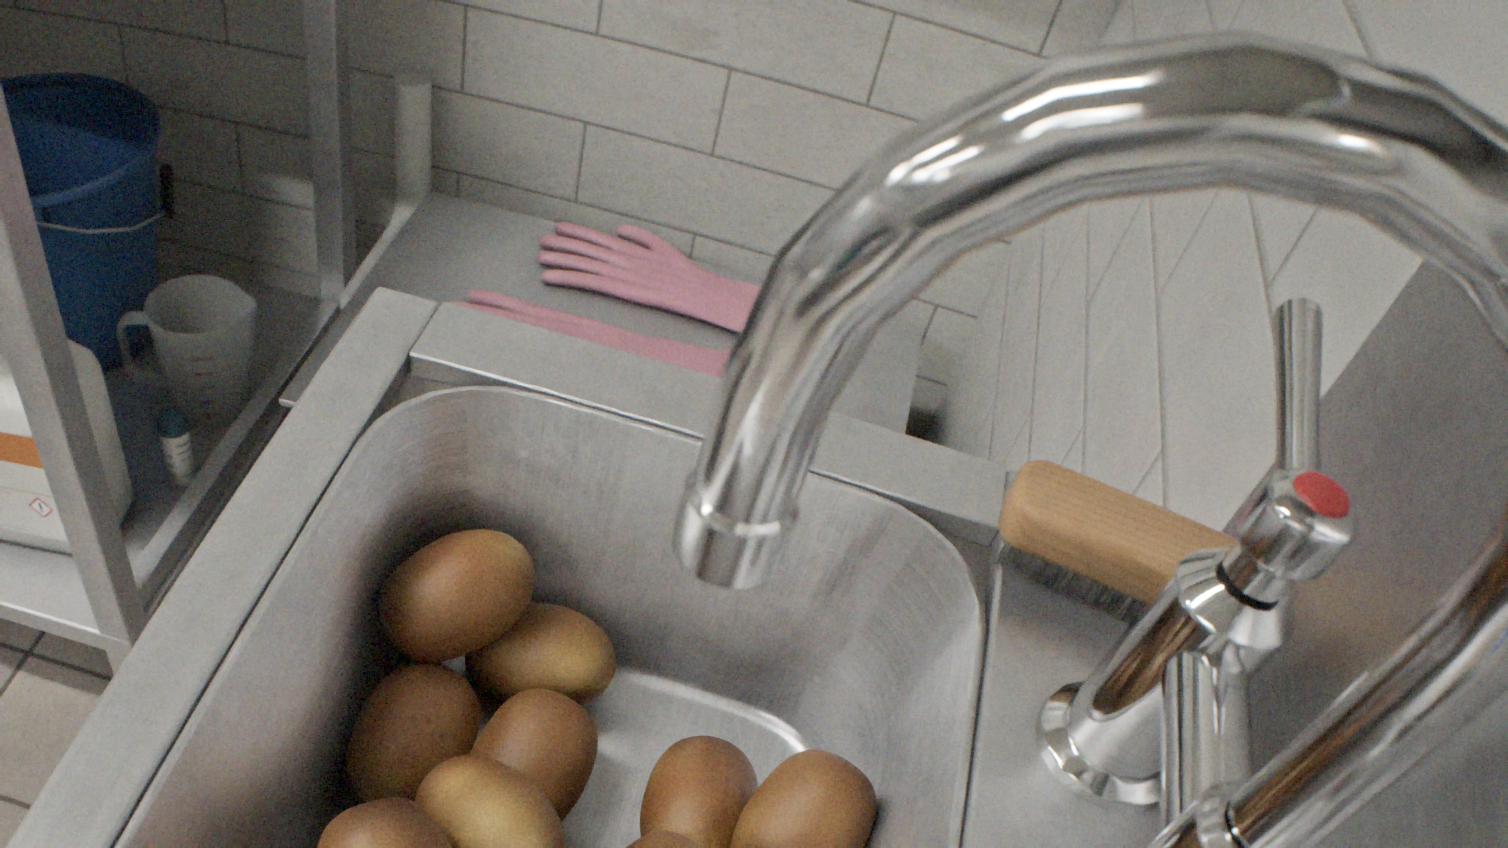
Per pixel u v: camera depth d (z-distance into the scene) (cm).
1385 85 13.4
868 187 17.1
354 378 44.7
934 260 17.4
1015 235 118.8
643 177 127.6
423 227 123.7
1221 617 31.1
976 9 101.9
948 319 130.6
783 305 19.0
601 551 50.3
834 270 18.1
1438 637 20.4
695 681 54.6
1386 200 14.2
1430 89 13.3
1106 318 74.7
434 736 47.1
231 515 40.5
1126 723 35.4
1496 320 15.1
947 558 43.5
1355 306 39.8
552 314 115.0
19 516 119.0
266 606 38.7
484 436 46.9
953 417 126.1
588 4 112.9
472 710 48.6
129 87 126.1
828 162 119.6
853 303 18.4
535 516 49.9
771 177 123.1
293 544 40.5
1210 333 54.6
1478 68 33.3
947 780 38.7
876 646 48.2
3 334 86.6
